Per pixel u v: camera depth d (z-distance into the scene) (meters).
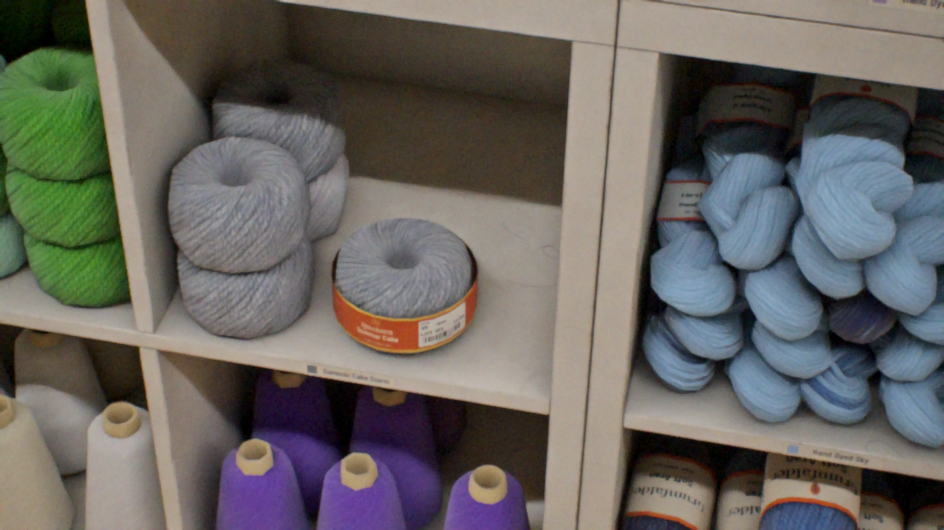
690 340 1.328
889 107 1.274
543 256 1.517
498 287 1.487
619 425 1.387
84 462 1.773
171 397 1.507
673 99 1.405
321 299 1.473
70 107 1.335
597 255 1.279
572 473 1.434
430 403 1.763
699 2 1.123
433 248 1.418
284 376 1.659
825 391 1.337
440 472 1.805
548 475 1.442
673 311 1.335
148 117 1.347
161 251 1.424
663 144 1.364
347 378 1.421
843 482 1.456
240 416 1.730
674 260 1.310
